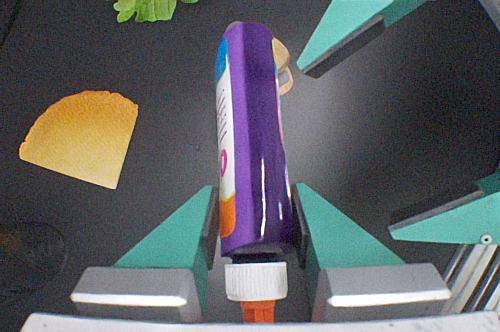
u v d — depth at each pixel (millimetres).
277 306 376
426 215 91
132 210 394
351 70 357
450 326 55
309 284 96
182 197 386
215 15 374
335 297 67
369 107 356
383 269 72
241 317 381
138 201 392
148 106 387
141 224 393
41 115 403
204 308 387
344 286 69
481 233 82
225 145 121
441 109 346
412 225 94
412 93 350
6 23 407
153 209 390
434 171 349
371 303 66
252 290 112
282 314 375
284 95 367
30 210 412
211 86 377
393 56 351
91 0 393
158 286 73
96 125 384
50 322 63
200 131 381
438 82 345
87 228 402
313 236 91
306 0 361
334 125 362
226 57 127
